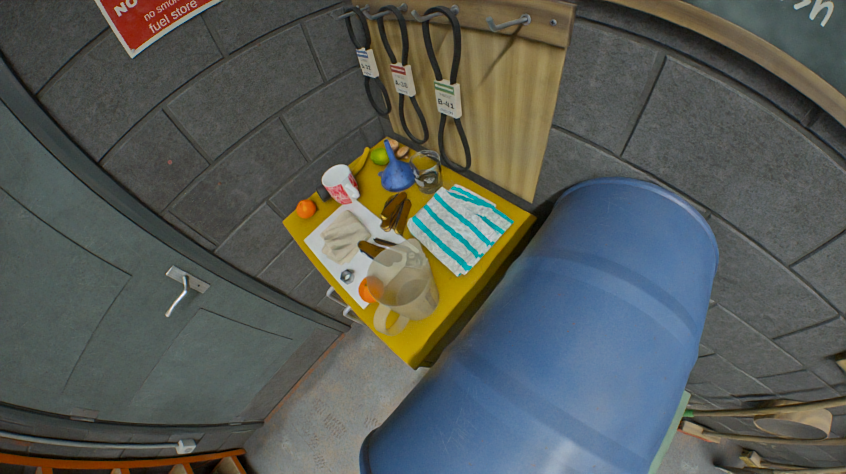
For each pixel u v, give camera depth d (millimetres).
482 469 182
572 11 262
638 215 333
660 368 223
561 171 517
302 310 973
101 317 252
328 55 572
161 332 435
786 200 225
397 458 214
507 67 403
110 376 267
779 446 534
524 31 323
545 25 298
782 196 227
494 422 213
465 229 596
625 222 332
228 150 482
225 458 755
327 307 1138
